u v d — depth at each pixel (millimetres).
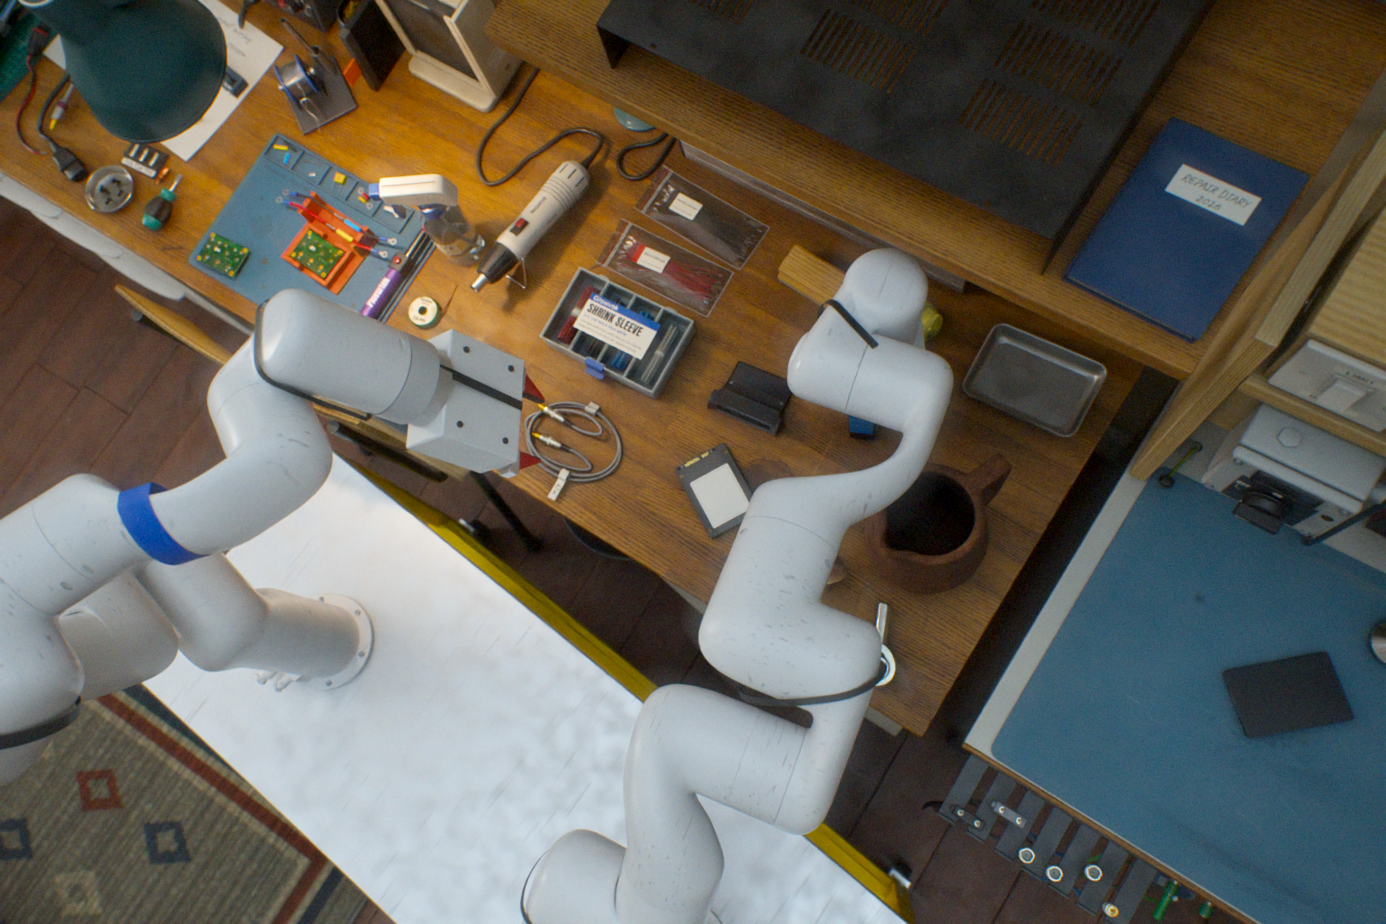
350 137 1593
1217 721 1234
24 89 1703
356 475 1573
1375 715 1212
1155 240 882
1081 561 1295
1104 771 1242
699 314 1444
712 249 1461
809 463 1375
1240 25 922
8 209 2578
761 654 895
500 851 1423
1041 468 1326
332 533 1560
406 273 1516
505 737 1454
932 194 936
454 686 1481
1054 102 867
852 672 885
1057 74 940
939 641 1302
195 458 2364
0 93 1704
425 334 1506
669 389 1428
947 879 1935
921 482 1232
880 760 1994
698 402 1418
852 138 889
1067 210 846
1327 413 941
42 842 2228
